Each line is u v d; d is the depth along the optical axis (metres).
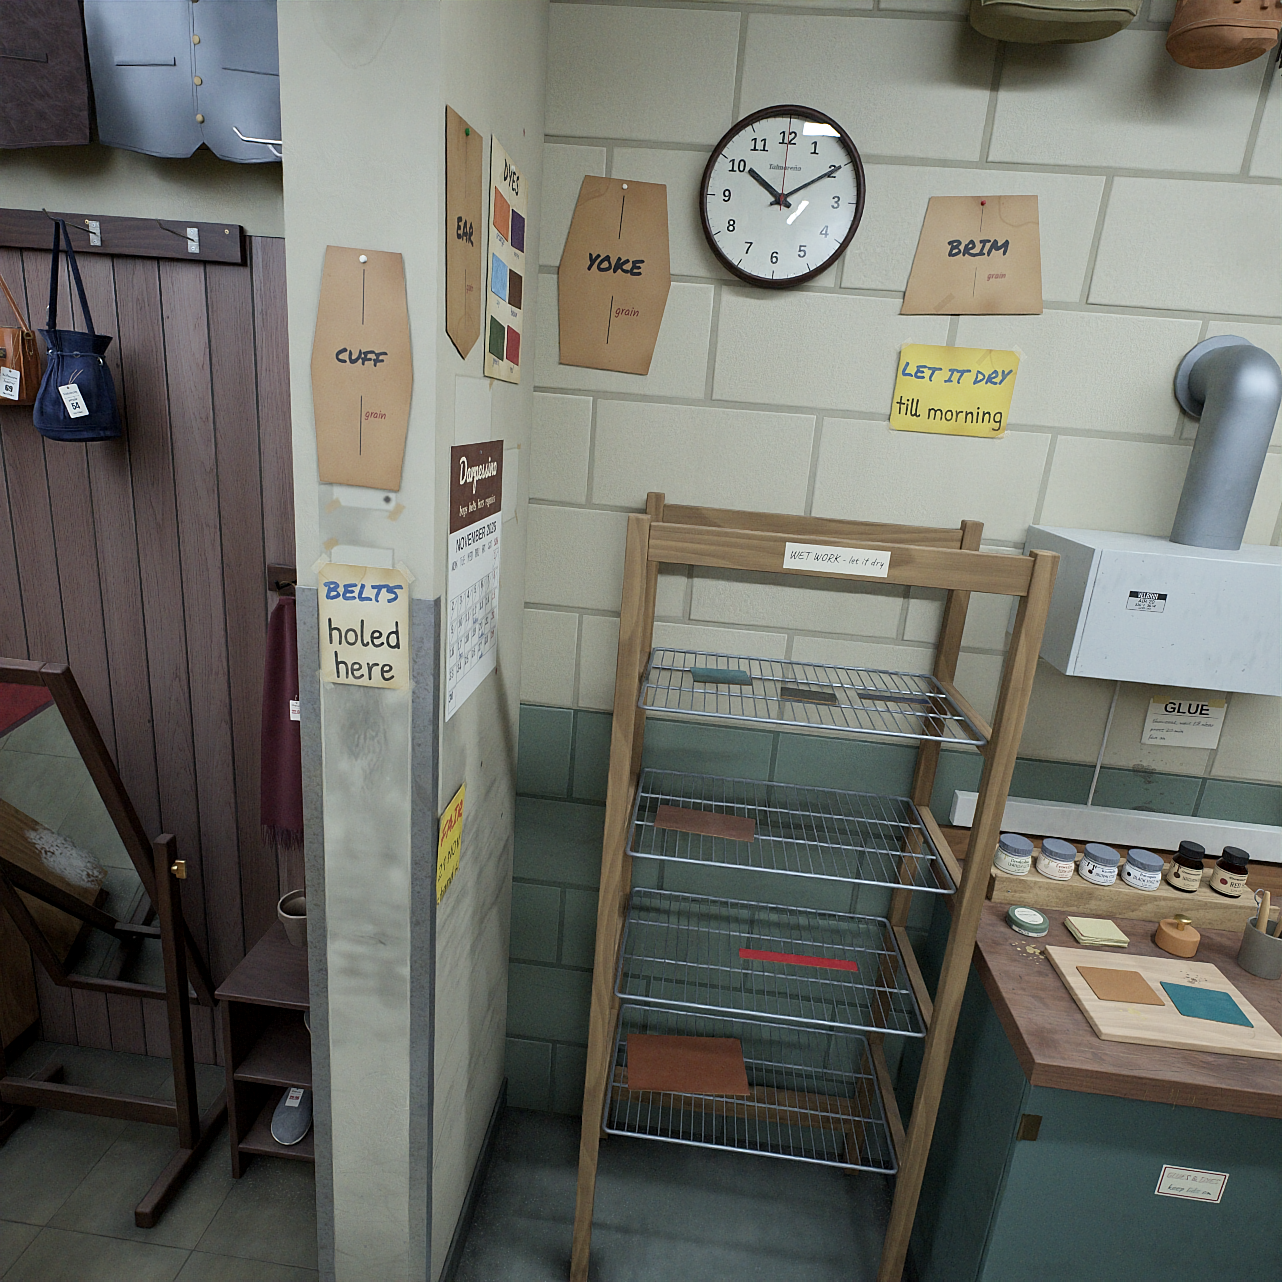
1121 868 1.732
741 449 1.653
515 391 1.515
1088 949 1.531
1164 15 1.398
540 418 1.673
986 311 1.540
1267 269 1.482
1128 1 1.283
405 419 1.098
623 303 1.597
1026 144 1.466
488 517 1.405
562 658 1.806
